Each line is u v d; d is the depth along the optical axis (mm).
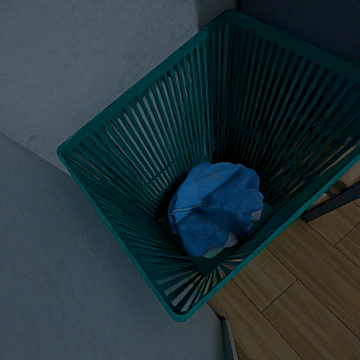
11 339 92
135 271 289
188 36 315
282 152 431
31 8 190
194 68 343
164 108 394
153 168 475
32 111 253
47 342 105
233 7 330
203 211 468
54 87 249
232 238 478
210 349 320
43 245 159
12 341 92
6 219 145
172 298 219
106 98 303
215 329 449
